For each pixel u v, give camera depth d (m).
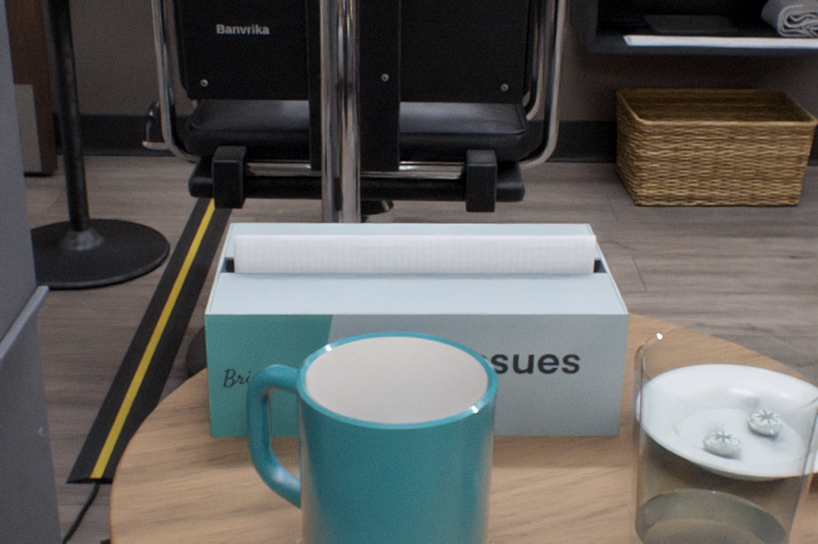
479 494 0.489
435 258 0.661
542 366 0.632
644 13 2.878
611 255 2.486
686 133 2.667
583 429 0.647
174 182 2.852
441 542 0.482
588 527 0.573
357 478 0.468
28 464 0.904
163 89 1.781
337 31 1.253
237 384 0.631
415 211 2.700
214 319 0.616
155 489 0.597
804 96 2.967
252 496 0.593
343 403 0.528
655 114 2.920
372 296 0.637
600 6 2.872
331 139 1.299
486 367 0.500
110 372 2.008
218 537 0.563
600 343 0.627
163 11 1.730
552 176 2.926
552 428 0.646
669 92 2.900
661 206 2.749
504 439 0.644
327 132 1.299
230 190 1.669
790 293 2.328
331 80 1.274
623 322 0.623
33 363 0.912
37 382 0.923
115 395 1.925
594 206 2.743
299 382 0.486
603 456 0.630
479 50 1.591
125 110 2.993
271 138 1.714
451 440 0.465
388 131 1.644
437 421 0.460
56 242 2.435
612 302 0.634
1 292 0.801
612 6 2.872
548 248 0.661
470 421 0.468
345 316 0.618
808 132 2.673
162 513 0.579
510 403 0.640
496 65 1.601
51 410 1.894
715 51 2.611
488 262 0.663
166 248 2.448
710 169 2.705
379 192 1.727
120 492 0.595
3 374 0.845
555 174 2.939
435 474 0.467
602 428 0.647
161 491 0.596
